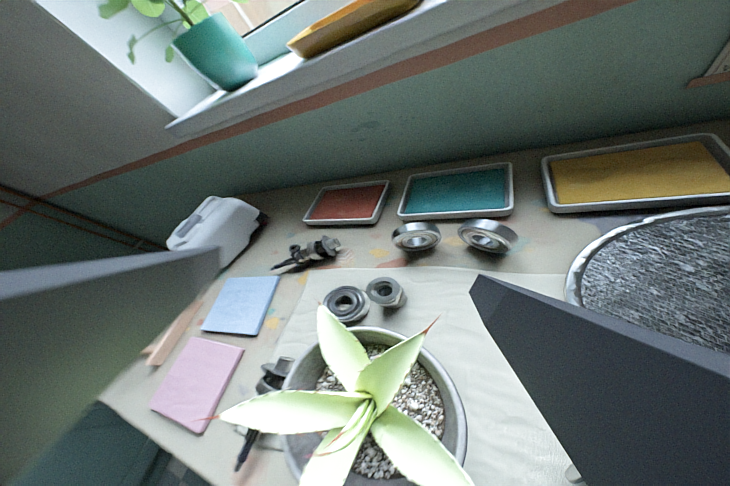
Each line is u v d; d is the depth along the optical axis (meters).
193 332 0.413
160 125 0.499
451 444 0.125
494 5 0.224
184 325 0.423
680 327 0.190
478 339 0.243
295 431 0.136
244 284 0.425
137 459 0.994
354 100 0.365
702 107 0.289
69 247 1.216
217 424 0.295
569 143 0.355
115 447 0.941
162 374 0.380
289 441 0.152
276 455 0.250
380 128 0.403
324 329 0.176
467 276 0.288
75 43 0.365
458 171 0.387
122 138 0.566
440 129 0.384
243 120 0.444
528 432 0.191
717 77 0.257
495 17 0.249
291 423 0.140
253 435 0.247
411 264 0.329
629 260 0.231
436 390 0.156
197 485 1.039
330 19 0.339
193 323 0.427
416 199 0.385
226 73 0.374
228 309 0.401
